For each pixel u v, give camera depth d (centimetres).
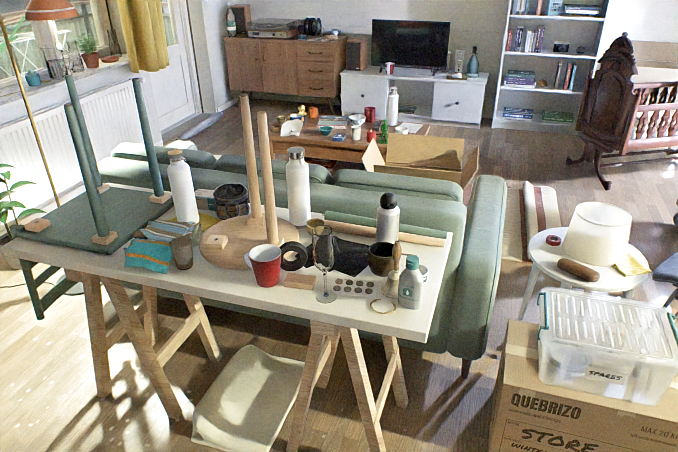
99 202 156.4
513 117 481.1
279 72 515.5
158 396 192.5
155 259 150.6
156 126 444.9
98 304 180.0
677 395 155.2
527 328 182.8
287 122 352.3
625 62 337.3
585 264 197.2
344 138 342.2
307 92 516.7
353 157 342.1
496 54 483.6
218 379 211.3
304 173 163.3
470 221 209.0
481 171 398.4
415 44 479.1
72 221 174.7
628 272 191.0
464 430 190.7
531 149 437.9
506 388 161.3
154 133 443.7
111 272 153.5
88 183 152.0
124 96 387.2
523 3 452.8
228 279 147.9
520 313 235.1
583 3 438.5
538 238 214.5
